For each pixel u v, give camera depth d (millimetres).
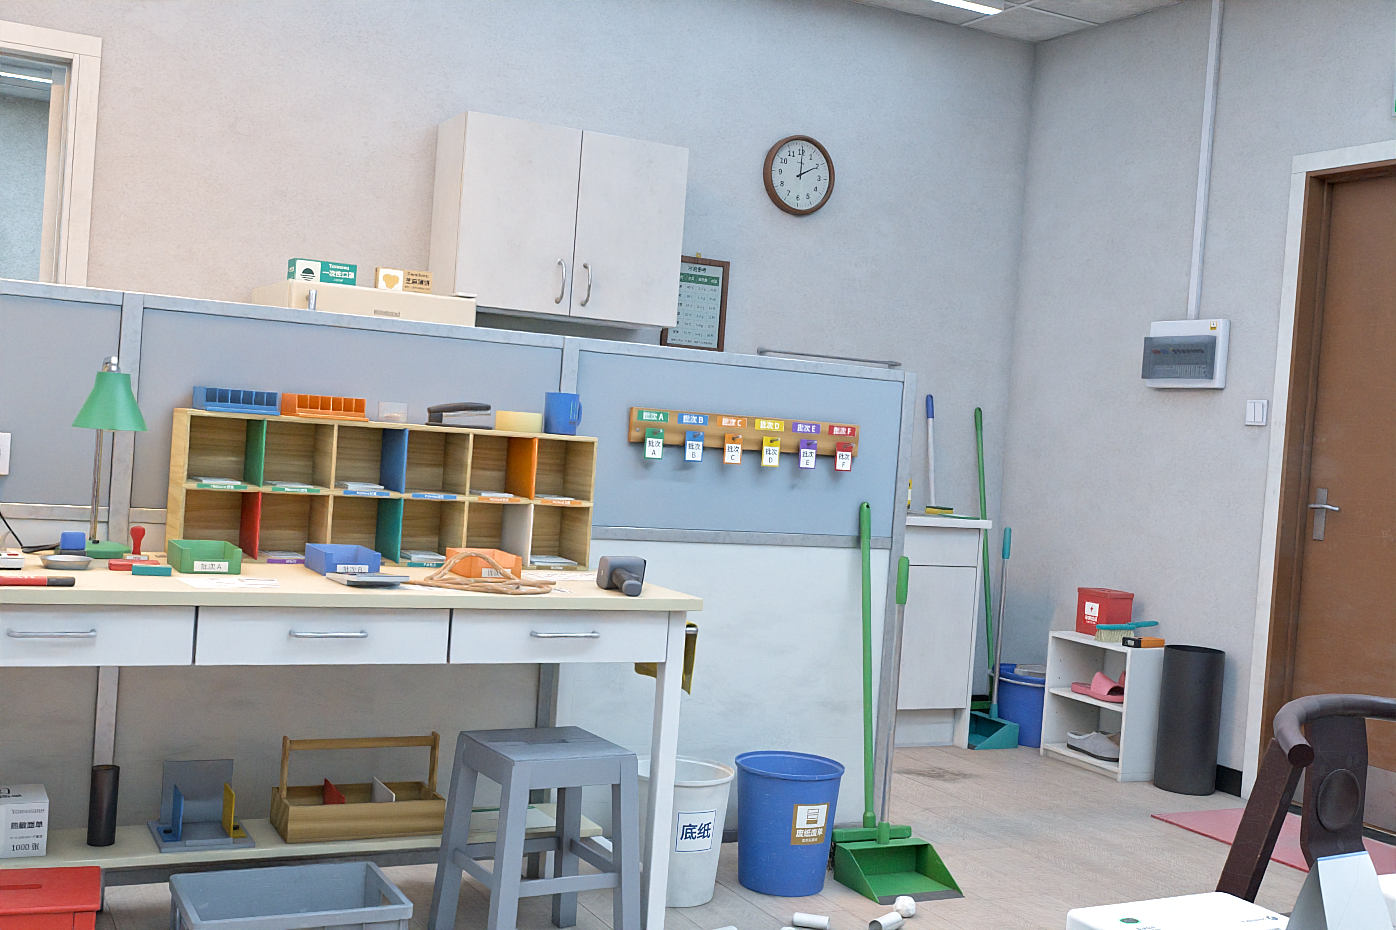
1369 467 4808
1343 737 2290
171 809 3101
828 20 5776
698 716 3802
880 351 5965
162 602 2558
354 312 4360
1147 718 5214
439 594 2790
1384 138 4719
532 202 4930
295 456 3286
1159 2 5560
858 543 3992
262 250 4845
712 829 3480
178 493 3049
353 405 3197
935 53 6012
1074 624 5844
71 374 3081
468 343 3468
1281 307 5025
